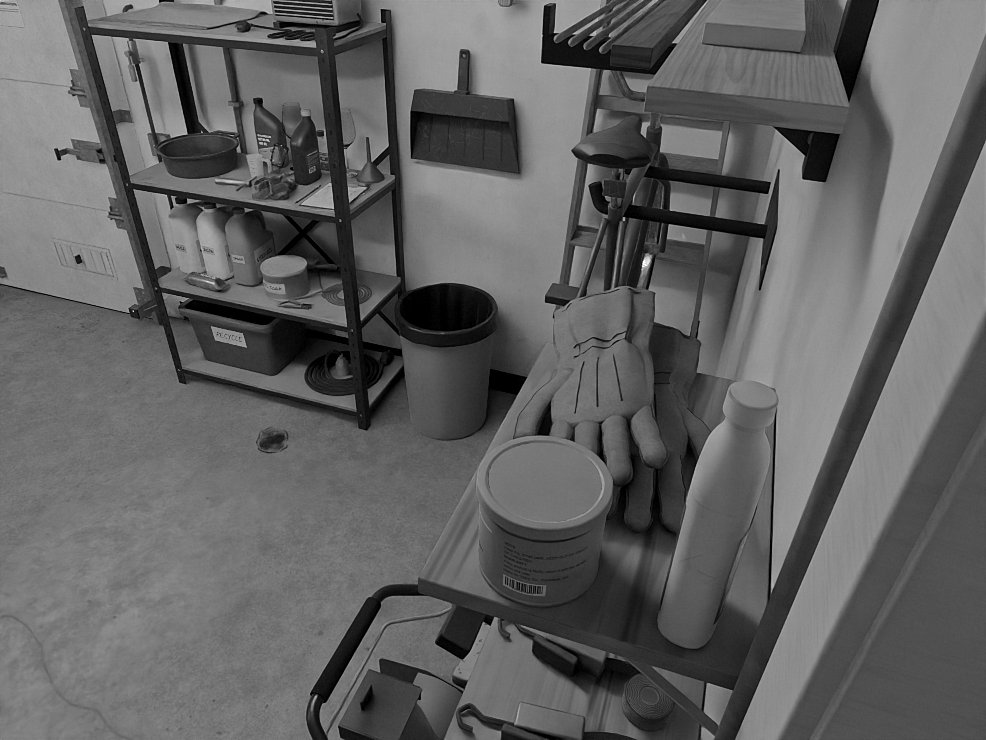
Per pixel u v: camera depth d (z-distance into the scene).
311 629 2.005
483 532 0.540
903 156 0.437
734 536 0.442
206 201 2.389
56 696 1.819
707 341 2.528
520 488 0.526
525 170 2.410
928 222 0.284
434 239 2.678
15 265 3.492
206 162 2.440
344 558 2.217
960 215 0.256
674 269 2.423
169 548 2.232
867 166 0.546
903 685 0.301
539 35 2.160
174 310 3.372
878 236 0.458
